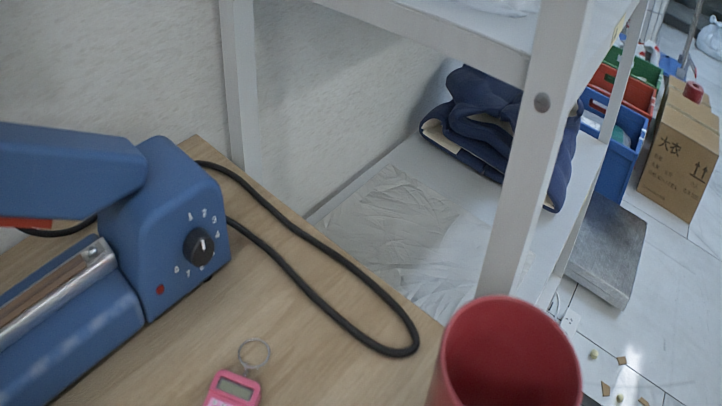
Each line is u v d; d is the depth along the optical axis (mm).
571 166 880
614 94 993
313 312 360
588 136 1073
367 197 842
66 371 274
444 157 959
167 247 318
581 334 1294
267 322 350
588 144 1044
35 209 245
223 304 359
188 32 499
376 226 787
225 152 617
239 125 559
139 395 294
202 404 295
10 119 360
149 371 309
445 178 906
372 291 378
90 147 272
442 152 972
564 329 1264
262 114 649
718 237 1646
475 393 294
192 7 490
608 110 1019
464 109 902
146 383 301
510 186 325
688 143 1599
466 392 294
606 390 1143
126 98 463
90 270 303
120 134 473
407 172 913
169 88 506
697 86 1947
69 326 280
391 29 385
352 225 786
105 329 293
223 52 525
